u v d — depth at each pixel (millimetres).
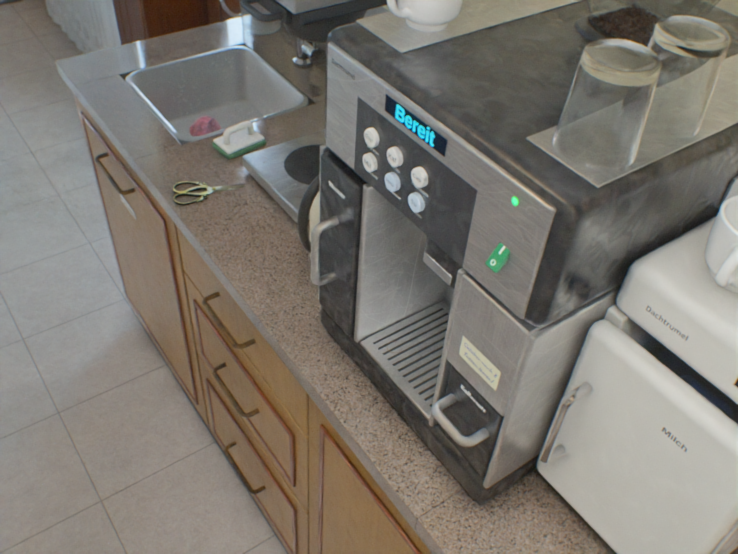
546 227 633
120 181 1714
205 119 1732
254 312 1187
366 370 1075
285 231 1336
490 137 676
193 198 1391
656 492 765
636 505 800
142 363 2233
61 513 1870
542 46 813
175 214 1361
